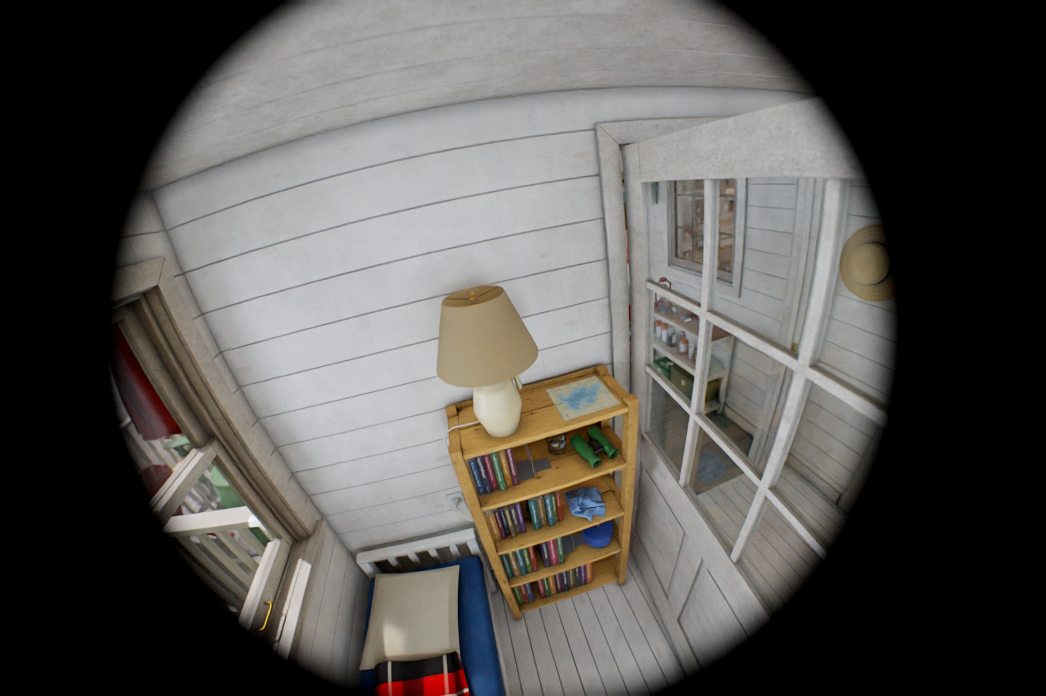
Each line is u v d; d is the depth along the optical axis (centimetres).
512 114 85.5
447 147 85.8
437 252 96.2
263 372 98.3
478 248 98.2
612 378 115.1
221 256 82.8
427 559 149.0
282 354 97.6
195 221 77.5
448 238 95.3
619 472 147.9
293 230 85.2
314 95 52.9
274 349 96.4
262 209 81.1
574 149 92.4
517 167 91.5
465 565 134.4
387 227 90.6
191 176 73.0
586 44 54.1
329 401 107.2
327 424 110.1
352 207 86.6
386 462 121.1
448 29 41.6
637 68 70.4
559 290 108.6
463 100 79.6
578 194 97.8
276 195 80.7
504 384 92.3
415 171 86.5
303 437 110.1
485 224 95.9
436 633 101.1
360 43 39.7
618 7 40.6
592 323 115.9
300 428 108.5
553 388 116.4
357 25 34.9
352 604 121.7
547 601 142.1
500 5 37.3
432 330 105.0
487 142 87.5
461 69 58.3
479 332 77.5
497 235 97.9
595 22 45.3
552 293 108.5
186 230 77.7
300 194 82.1
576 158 93.5
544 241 101.4
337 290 94.1
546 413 104.3
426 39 43.4
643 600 139.2
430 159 86.1
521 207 96.1
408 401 113.0
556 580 138.8
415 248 94.5
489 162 89.5
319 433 110.8
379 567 145.5
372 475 122.3
